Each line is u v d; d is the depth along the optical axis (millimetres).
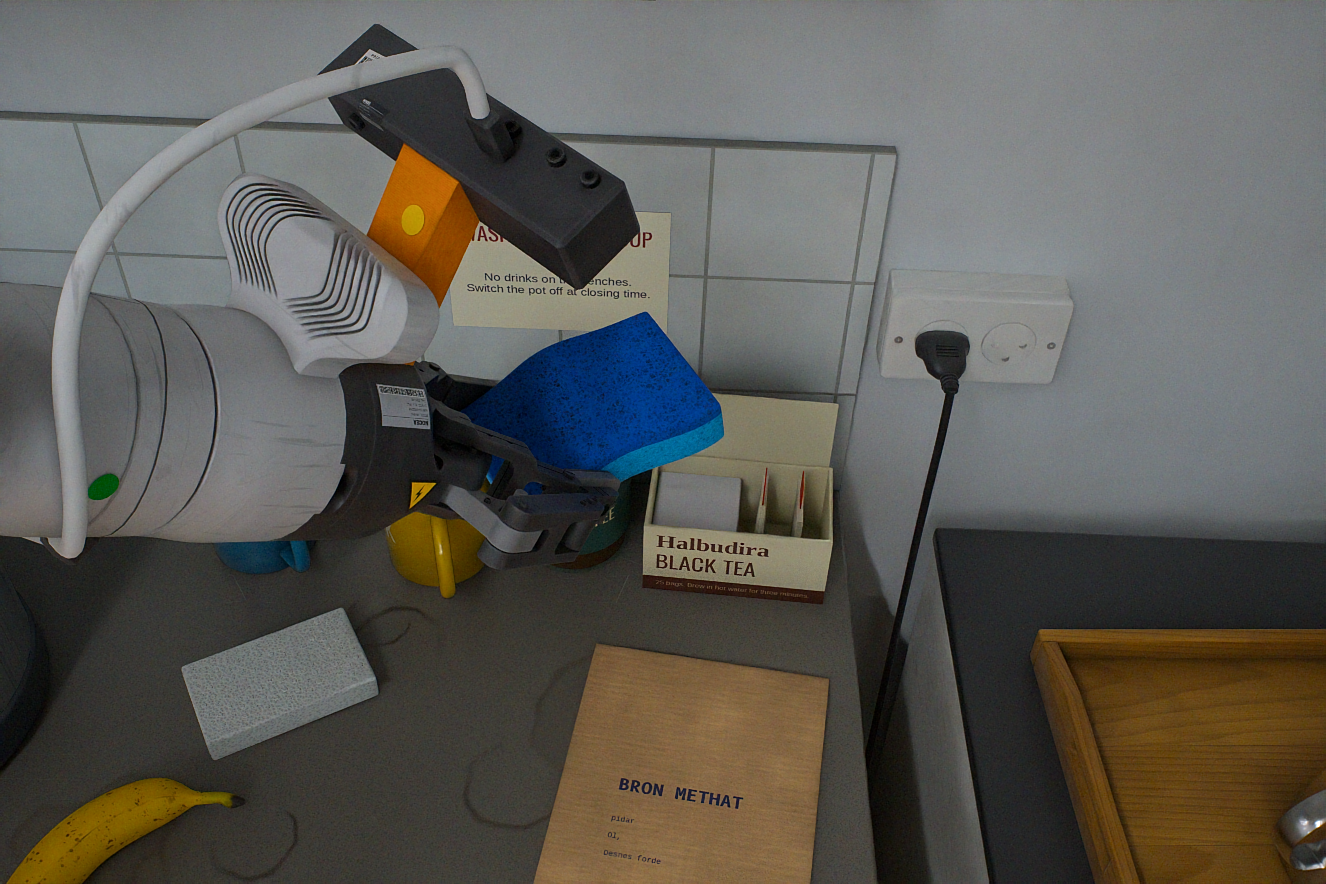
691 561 907
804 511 965
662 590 930
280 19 768
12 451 323
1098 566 951
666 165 815
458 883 761
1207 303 891
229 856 769
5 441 323
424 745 829
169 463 356
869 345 924
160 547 946
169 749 822
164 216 852
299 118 813
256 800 797
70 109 813
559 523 472
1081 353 924
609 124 810
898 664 1176
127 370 343
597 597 923
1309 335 907
